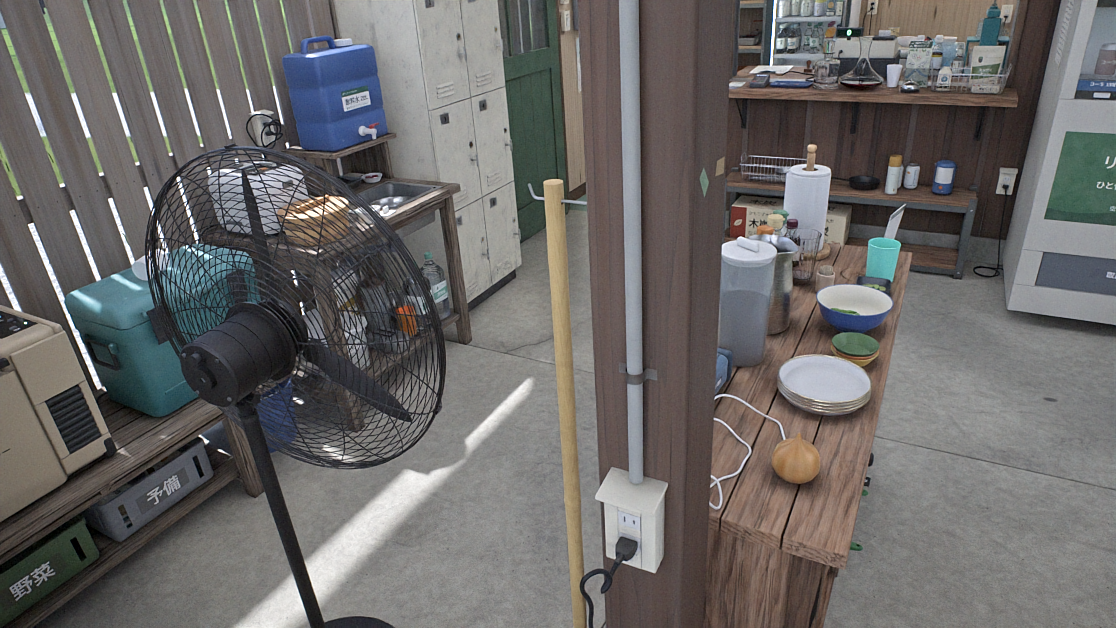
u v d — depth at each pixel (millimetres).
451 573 1994
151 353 2006
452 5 2936
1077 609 1737
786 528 1024
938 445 2350
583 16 654
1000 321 3072
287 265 2423
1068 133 2633
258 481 2337
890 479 2218
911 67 3336
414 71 2880
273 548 2125
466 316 3161
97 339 2034
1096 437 2325
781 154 3905
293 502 2310
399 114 3015
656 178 690
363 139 2803
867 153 3685
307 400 2869
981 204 3525
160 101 2348
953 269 3585
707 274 775
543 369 2967
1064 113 2613
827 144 3763
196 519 2263
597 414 868
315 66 2545
